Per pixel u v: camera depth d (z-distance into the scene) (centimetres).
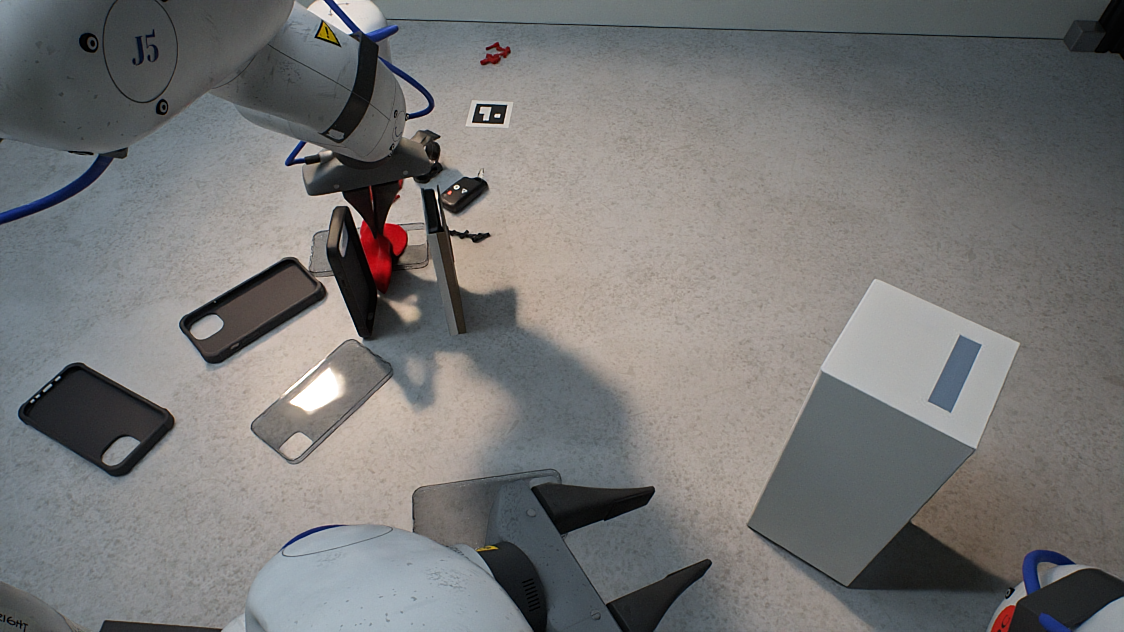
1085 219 95.3
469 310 87.0
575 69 117.3
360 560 25.2
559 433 76.6
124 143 28.2
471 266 91.3
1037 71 115.8
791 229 94.7
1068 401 78.4
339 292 88.9
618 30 124.3
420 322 85.9
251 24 33.7
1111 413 77.5
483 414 78.1
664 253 92.3
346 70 51.5
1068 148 104.1
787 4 120.0
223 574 67.9
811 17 121.5
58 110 25.0
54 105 24.8
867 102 111.2
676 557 68.4
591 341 84.0
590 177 101.3
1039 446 75.2
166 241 94.5
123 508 72.0
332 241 72.9
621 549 68.9
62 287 89.8
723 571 67.6
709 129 107.6
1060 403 78.3
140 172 102.9
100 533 70.4
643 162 103.2
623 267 90.9
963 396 46.8
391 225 94.3
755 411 78.0
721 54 119.5
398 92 59.4
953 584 66.6
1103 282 88.7
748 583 66.9
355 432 76.9
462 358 82.7
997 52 119.1
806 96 112.3
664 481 73.2
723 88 113.8
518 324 85.6
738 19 122.6
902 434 47.6
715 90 113.5
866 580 66.9
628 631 41.9
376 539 27.5
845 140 105.7
